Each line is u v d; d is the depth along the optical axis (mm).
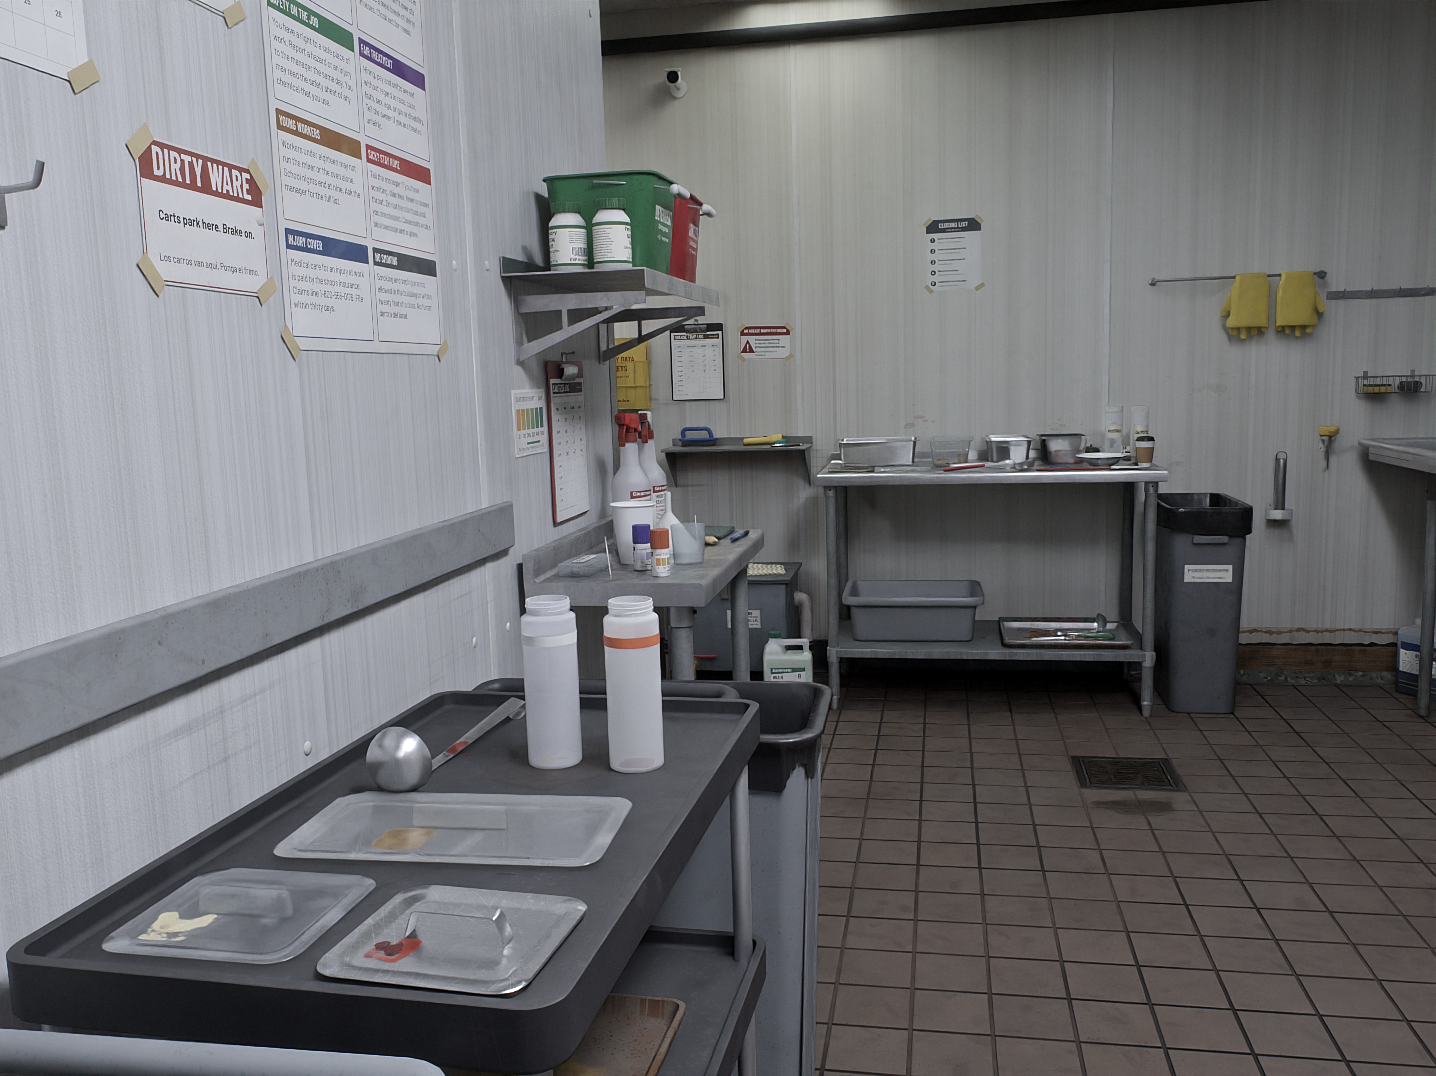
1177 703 4323
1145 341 4654
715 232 4901
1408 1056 2172
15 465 975
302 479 1413
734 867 1556
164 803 1160
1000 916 2774
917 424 4862
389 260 1635
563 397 2363
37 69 1001
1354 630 4664
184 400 1193
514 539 2062
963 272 4742
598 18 2646
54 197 1019
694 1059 1353
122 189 1104
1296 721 4182
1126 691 4629
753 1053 1595
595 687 1654
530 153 2203
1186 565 4228
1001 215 4685
